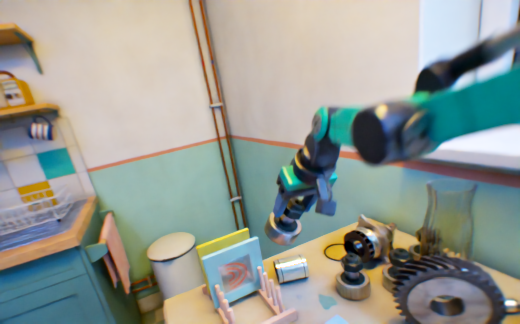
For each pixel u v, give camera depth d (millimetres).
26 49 1227
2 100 1201
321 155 324
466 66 187
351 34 667
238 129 1593
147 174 1648
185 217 1801
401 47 561
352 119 241
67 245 1003
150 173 1653
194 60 1595
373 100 662
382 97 636
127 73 1485
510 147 442
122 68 1470
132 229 1691
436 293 375
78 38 1370
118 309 1307
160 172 1673
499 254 501
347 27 672
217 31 1465
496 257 507
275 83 1063
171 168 1692
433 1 510
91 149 1506
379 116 193
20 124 1364
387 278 498
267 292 525
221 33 1422
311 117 911
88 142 1493
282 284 580
